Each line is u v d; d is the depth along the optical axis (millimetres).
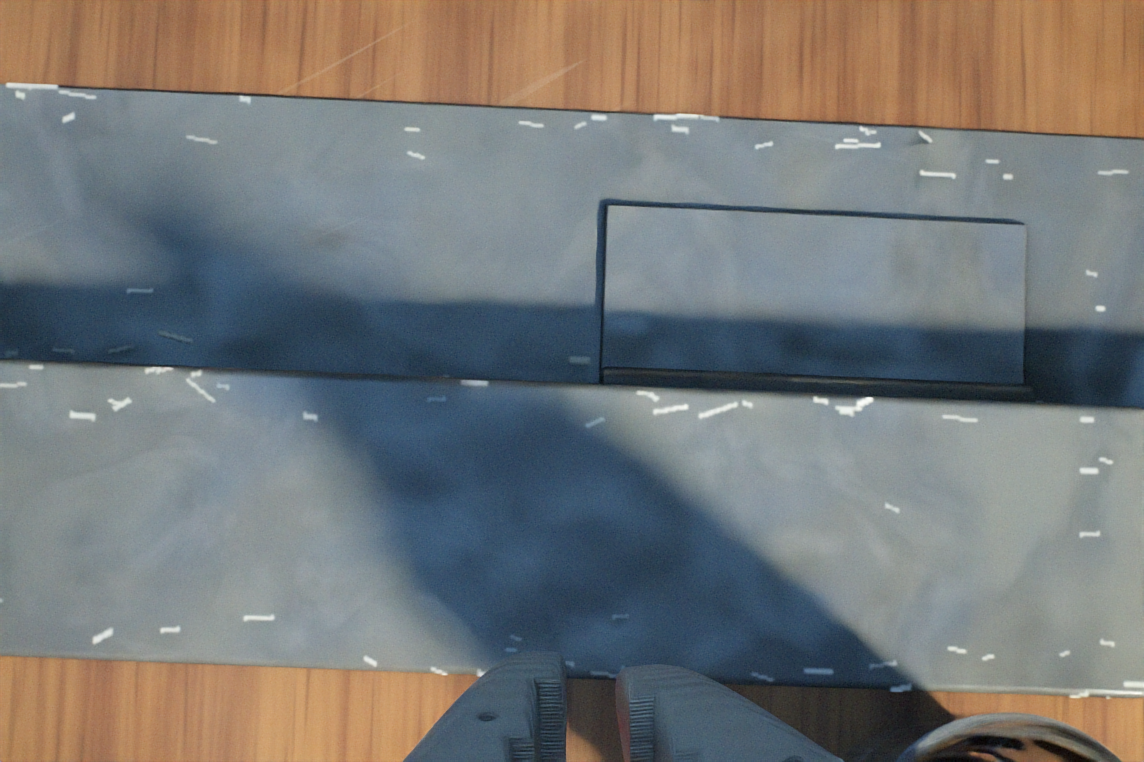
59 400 384
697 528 387
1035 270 419
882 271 416
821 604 386
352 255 413
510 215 415
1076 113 424
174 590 381
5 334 408
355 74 418
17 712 377
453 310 412
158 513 382
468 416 387
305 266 412
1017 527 389
